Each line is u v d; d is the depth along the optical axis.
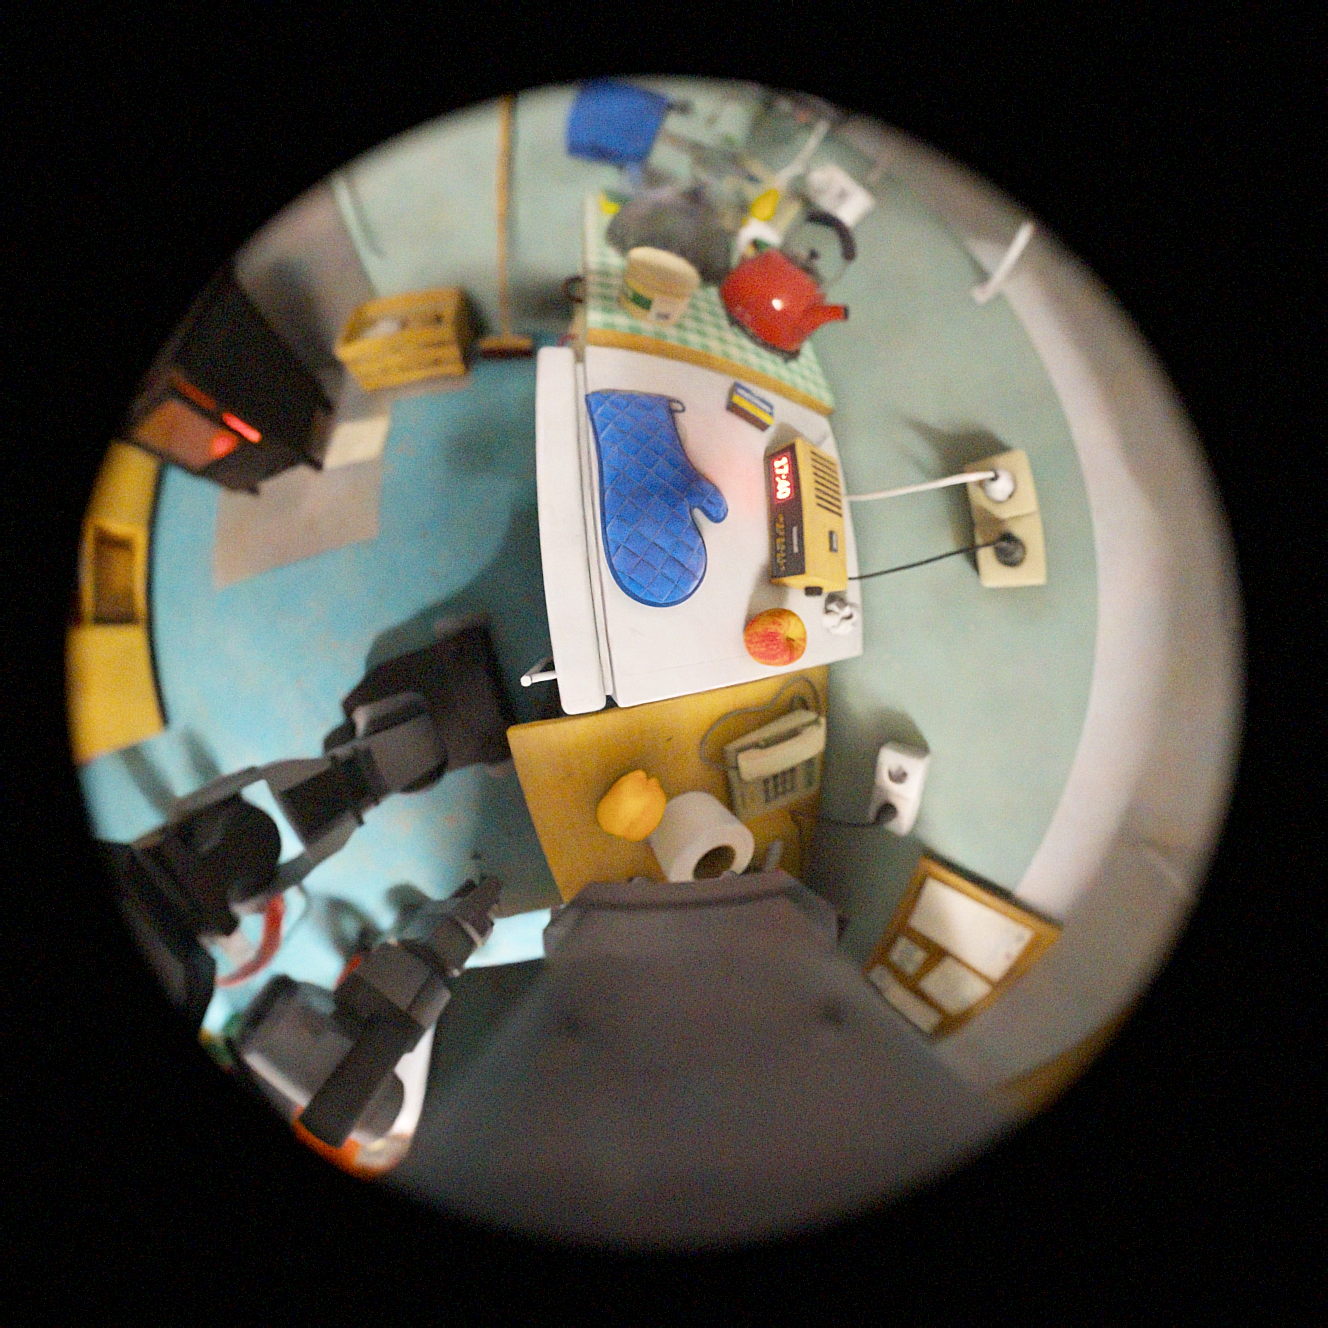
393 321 0.415
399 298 0.346
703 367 0.303
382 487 0.716
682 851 0.341
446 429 0.769
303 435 0.419
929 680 0.345
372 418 0.623
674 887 0.096
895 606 0.387
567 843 0.389
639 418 0.245
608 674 0.312
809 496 0.290
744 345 0.285
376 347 0.404
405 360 0.523
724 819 0.377
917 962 0.279
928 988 0.233
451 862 0.957
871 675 0.454
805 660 0.397
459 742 0.809
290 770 0.185
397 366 0.530
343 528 0.674
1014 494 0.153
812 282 0.170
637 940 0.060
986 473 0.154
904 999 0.270
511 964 0.851
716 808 0.409
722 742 0.467
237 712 0.507
